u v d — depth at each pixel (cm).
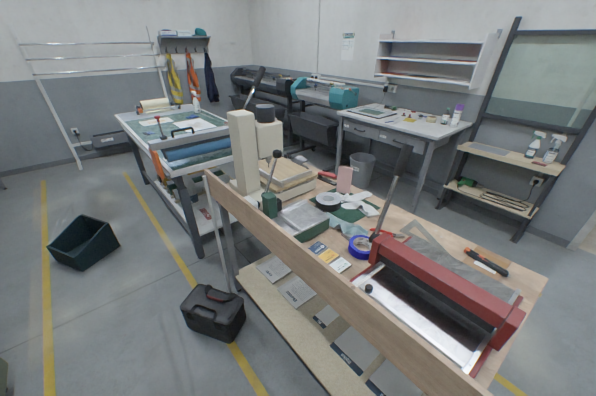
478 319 71.9
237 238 253.9
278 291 179.0
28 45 321.0
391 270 91.7
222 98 510.3
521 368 154.6
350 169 138.9
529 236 255.9
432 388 65.5
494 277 97.0
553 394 143.4
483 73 240.1
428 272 77.1
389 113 291.1
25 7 314.7
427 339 69.3
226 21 456.4
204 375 151.6
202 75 469.9
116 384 147.8
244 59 504.2
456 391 59.6
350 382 132.0
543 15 202.7
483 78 245.1
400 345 69.1
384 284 86.5
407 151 78.2
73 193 326.9
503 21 221.0
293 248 96.5
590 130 205.1
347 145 403.6
